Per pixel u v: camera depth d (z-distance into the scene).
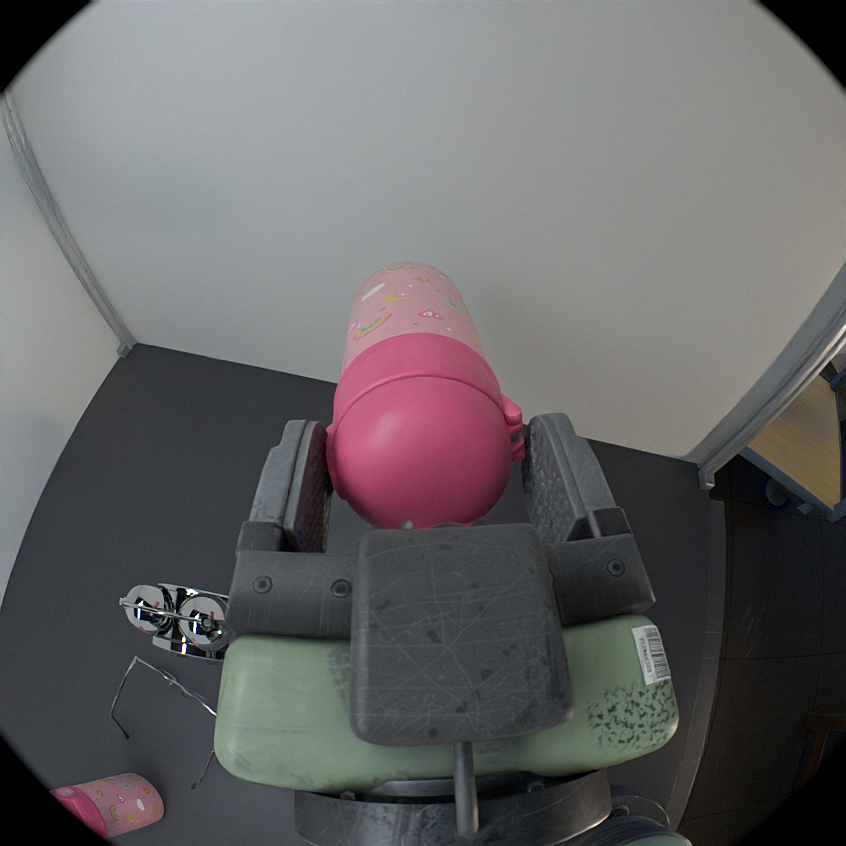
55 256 0.399
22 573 0.374
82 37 0.148
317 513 0.124
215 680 0.344
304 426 0.128
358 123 0.248
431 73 0.205
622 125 0.199
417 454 0.117
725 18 0.099
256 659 0.065
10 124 0.203
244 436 0.516
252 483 0.479
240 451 0.503
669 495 0.464
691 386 0.377
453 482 0.122
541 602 0.055
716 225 0.230
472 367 0.140
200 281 0.444
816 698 0.700
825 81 0.089
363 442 0.120
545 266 0.321
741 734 0.722
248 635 0.071
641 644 0.066
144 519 0.445
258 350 0.542
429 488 0.122
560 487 0.113
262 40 0.189
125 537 0.429
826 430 1.011
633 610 0.075
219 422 0.528
